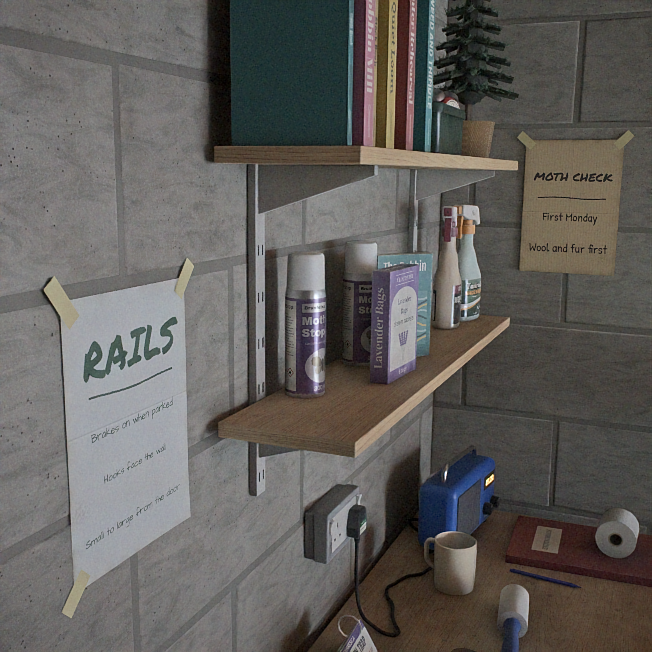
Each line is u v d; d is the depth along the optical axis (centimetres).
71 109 76.0
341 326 143.3
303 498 134.3
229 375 108.0
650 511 188.0
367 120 92.4
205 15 95.3
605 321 184.9
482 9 160.1
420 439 197.2
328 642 139.9
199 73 95.4
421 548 175.4
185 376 97.5
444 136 131.0
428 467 205.9
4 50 68.0
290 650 134.1
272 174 106.8
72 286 78.3
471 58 161.8
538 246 187.6
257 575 120.4
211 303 102.1
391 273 119.2
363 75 90.7
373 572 164.6
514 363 194.7
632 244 180.0
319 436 97.8
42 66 72.2
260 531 120.3
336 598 152.1
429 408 202.6
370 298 131.8
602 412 188.6
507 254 191.1
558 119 181.7
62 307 76.6
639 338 182.7
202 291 99.9
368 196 150.2
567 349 189.3
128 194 84.8
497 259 192.2
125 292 85.4
